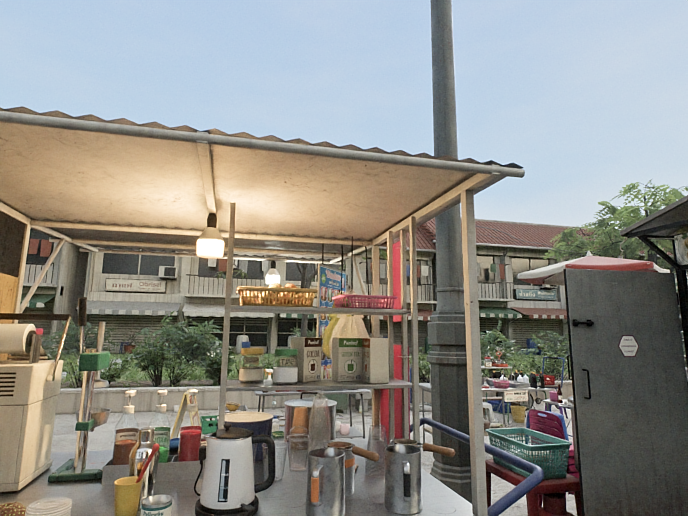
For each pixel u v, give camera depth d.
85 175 1.454
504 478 2.914
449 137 3.423
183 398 4.217
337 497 1.245
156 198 1.674
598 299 2.700
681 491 2.589
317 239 2.287
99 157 1.287
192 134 1.088
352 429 4.892
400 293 2.013
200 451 1.424
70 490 1.435
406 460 1.301
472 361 1.330
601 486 2.502
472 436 1.305
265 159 1.300
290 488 1.477
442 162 1.242
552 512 2.681
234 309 1.568
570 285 2.680
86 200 1.722
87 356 1.594
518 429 3.275
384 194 1.603
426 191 1.571
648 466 2.577
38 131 1.126
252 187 1.527
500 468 2.994
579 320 2.651
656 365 2.698
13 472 1.411
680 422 2.664
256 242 2.561
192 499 1.370
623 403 2.614
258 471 1.653
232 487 1.231
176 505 1.322
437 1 3.648
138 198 1.681
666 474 2.589
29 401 1.455
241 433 1.293
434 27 3.633
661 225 2.618
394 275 2.100
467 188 1.413
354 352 1.742
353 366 1.732
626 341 2.687
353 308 1.652
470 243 1.394
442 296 3.240
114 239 2.646
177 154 1.246
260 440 1.324
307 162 1.301
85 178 1.476
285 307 1.592
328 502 1.232
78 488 1.454
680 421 2.665
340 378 1.704
